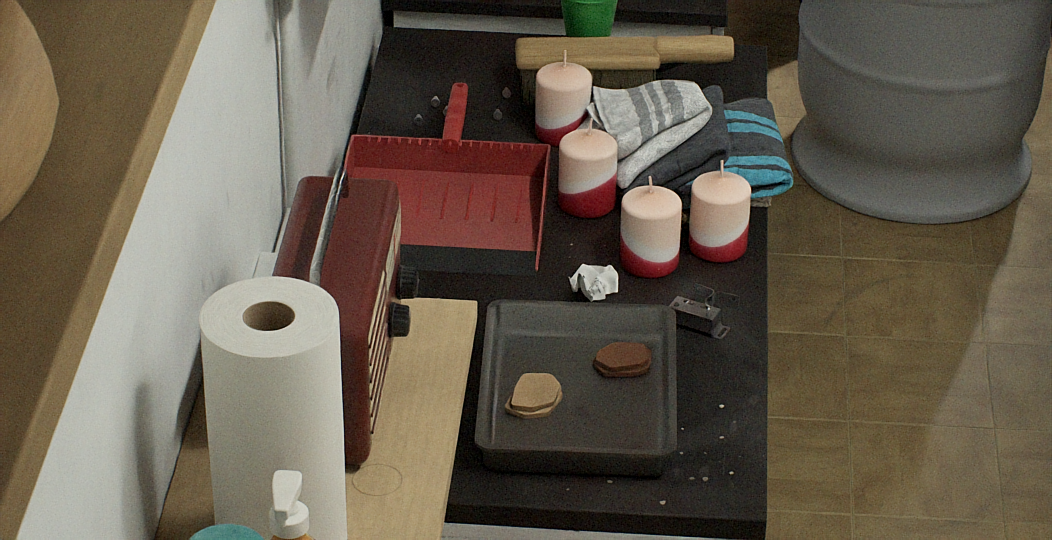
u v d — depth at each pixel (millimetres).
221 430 2039
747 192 2986
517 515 2646
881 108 4554
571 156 3051
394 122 3274
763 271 3004
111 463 1978
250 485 2053
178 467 2234
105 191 865
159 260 2128
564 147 3062
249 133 2541
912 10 4428
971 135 4567
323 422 2041
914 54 4473
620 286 2974
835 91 4605
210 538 1883
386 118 3282
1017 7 4456
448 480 2232
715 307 2901
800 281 4506
